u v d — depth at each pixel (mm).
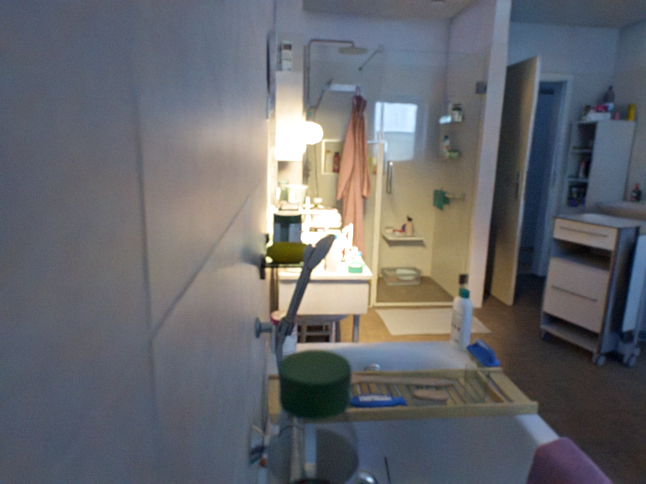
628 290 2481
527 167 3483
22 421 96
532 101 3366
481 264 3585
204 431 323
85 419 127
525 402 1161
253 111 838
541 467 1017
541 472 1020
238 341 573
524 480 1081
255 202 916
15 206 93
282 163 3265
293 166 3278
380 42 4043
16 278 93
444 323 3278
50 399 107
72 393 119
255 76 892
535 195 5952
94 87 131
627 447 1934
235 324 534
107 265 142
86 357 127
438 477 1419
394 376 1307
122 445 156
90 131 129
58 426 111
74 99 119
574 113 4345
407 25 4035
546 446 1035
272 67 1752
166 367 215
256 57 921
